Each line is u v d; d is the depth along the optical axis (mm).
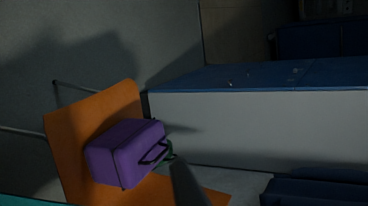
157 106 1855
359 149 1410
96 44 1637
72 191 941
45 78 1373
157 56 2130
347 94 1371
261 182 1570
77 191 960
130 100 1172
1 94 1204
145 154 980
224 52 3179
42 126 1360
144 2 2001
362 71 1622
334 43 4155
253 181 1589
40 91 1351
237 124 1651
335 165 1478
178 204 54
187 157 1857
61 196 1447
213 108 1689
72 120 941
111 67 1736
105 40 1695
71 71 1496
